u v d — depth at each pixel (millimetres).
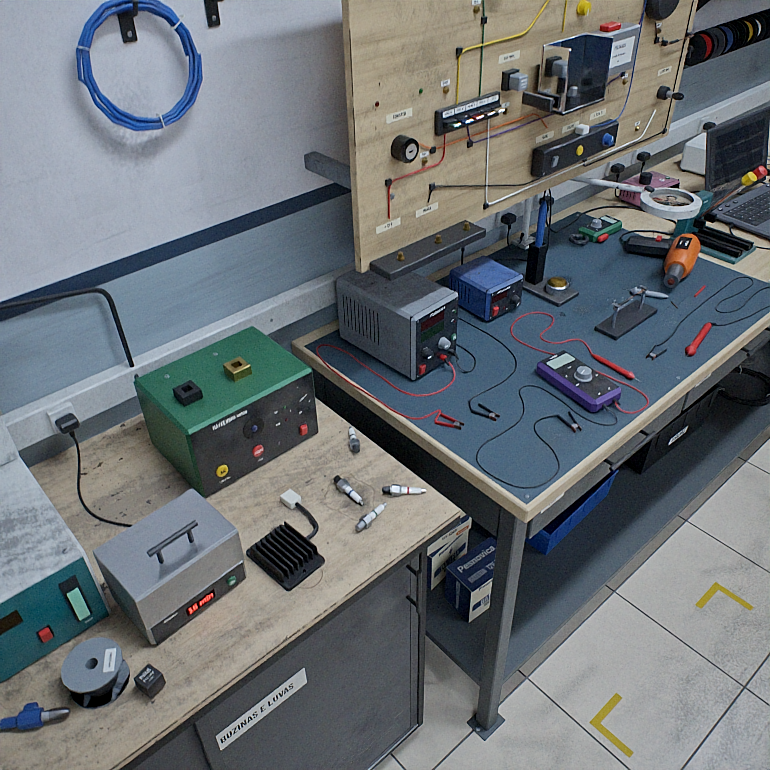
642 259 1900
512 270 1689
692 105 2401
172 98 1193
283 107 1345
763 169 1788
